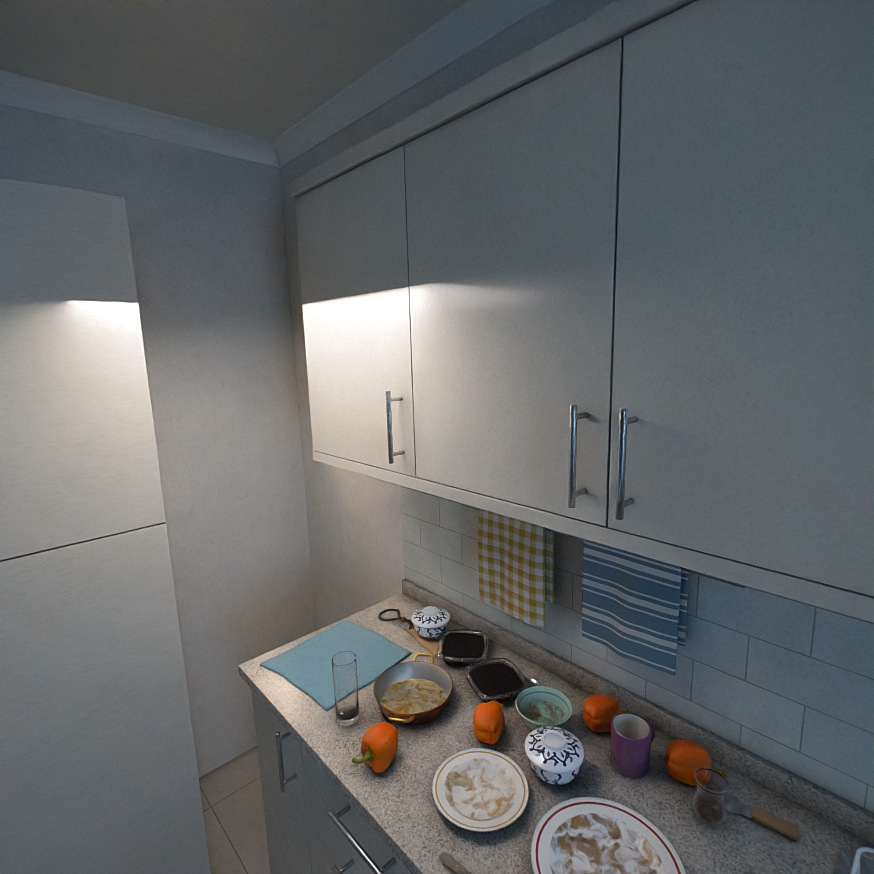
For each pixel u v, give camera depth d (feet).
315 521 7.562
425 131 3.267
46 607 4.042
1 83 4.845
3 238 3.631
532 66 2.605
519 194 2.817
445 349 3.422
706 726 3.565
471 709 4.062
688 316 2.255
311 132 6.057
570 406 2.601
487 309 3.103
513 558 4.347
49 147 5.221
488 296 3.083
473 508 4.724
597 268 2.539
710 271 2.164
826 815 3.049
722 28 2.011
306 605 7.910
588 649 4.215
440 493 3.668
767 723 3.266
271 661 4.735
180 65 4.772
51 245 3.818
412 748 3.684
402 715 3.839
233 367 6.742
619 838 2.956
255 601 7.320
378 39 4.455
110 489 4.255
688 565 2.410
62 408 3.972
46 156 5.212
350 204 3.981
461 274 3.220
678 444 2.365
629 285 2.431
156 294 6.031
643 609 3.511
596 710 3.719
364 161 3.762
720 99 2.050
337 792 3.724
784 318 1.994
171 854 4.946
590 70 2.425
